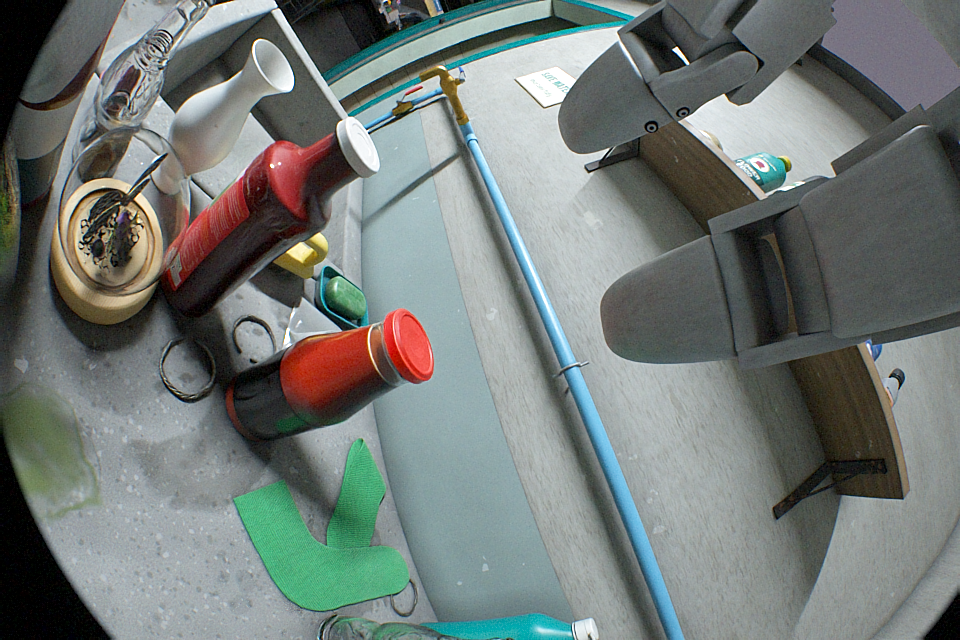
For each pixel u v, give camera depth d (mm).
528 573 289
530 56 936
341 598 167
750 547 230
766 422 308
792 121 548
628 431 359
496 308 485
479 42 1804
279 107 575
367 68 1577
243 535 127
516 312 474
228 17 210
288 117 614
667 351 50
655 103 56
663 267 51
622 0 1296
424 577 302
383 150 805
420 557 320
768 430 302
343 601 166
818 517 206
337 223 589
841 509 192
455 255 552
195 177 200
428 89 969
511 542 316
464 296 508
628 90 56
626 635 210
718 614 188
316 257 348
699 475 306
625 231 498
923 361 207
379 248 606
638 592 246
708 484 297
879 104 502
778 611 147
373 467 342
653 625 210
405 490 374
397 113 872
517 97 783
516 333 458
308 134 689
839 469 210
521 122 711
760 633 136
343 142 147
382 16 5959
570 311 455
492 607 268
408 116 880
